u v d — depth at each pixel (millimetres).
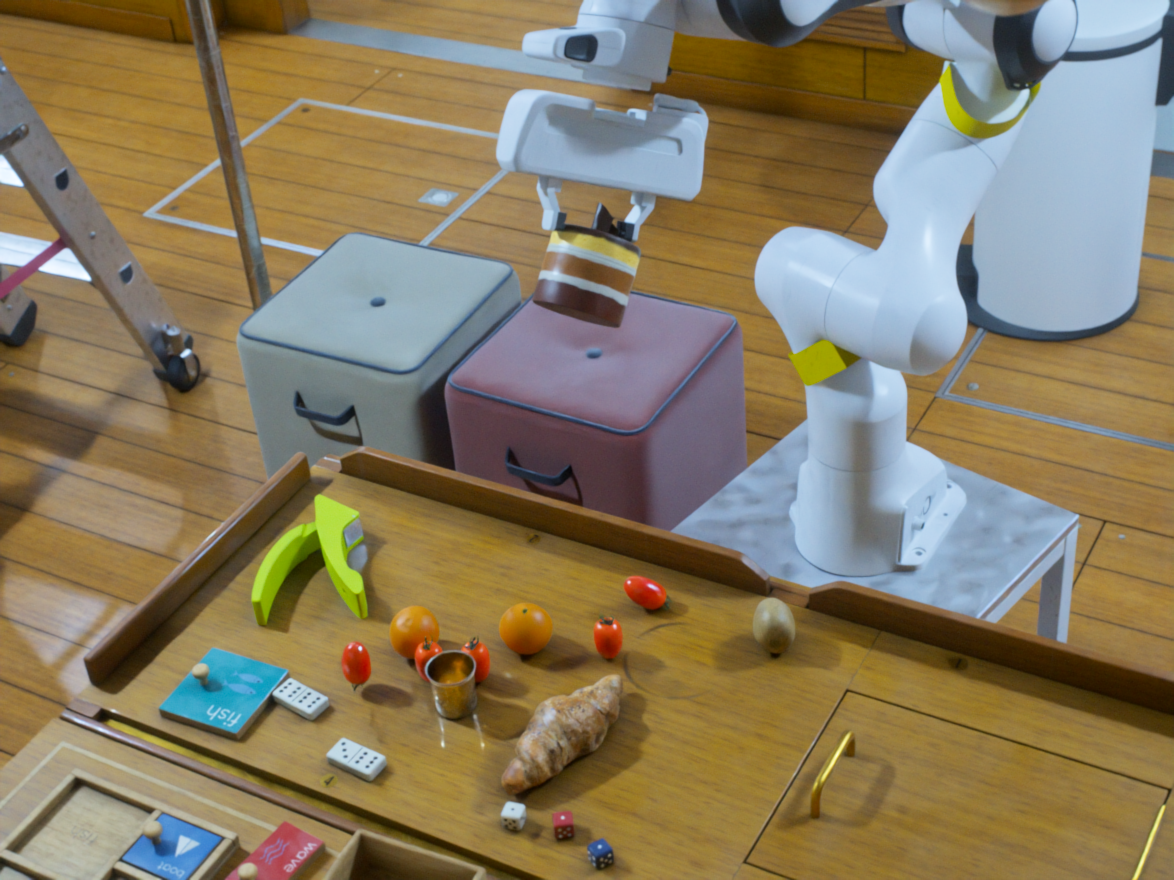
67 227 3204
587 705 1680
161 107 4571
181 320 3756
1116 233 3296
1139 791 1597
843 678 1740
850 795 1624
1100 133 3162
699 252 3780
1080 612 2828
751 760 1668
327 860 1620
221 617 1894
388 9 4926
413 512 2004
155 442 3419
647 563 1899
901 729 1681
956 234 1970
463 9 4880
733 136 4170
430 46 4705
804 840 1588
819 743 1677
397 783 1686
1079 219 3260
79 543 3197
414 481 2019
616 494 2717
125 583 3098
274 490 2010
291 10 4849
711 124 4226
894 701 1710
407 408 2858
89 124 4532
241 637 1866
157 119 4519
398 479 2031
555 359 2811
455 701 1727
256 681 1796
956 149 1958
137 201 4186
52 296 3882
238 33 4892
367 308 2999
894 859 1562
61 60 4858
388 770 1700
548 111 1639
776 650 1760
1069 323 3389
